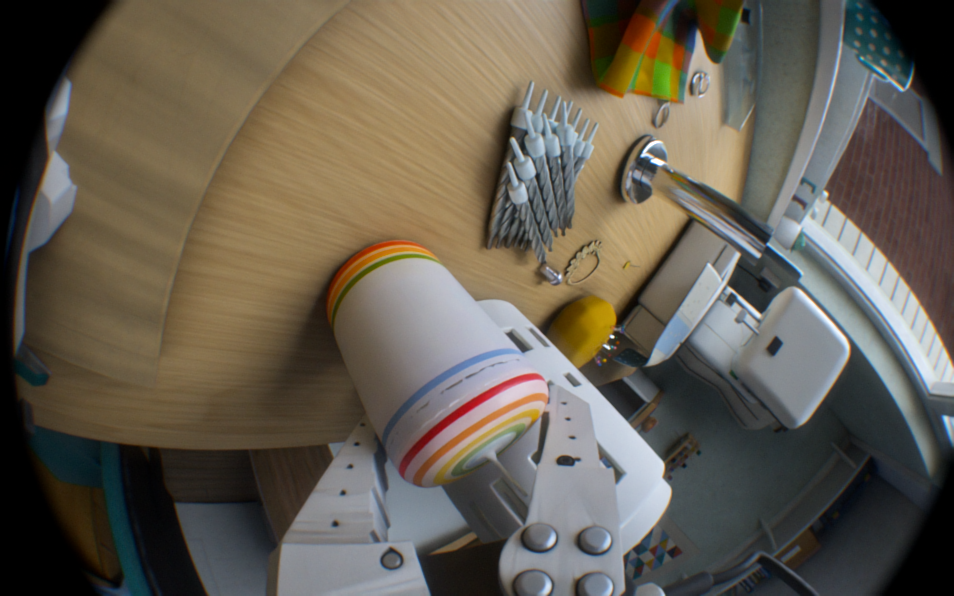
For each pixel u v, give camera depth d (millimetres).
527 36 84
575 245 200
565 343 231
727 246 291
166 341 69
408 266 101
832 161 267
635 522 97
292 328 109
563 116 106
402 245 111
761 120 303
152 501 215
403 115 84
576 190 162
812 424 986
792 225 496
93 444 158
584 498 51
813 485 848
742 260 871
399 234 116
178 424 88
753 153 396
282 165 71
